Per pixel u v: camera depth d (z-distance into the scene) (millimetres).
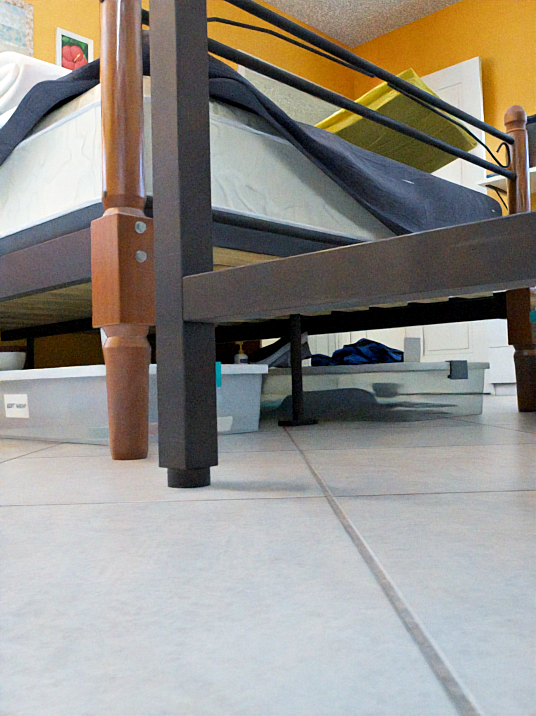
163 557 444
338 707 233
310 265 617
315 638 297
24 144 1353
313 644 290
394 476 783
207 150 772
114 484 781
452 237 523
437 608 331
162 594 365
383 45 4831
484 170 4178
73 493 723
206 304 710
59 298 1960
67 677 263
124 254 1023
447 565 406
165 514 592
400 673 259
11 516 601
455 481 732
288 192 1393
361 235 1563
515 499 615
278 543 474
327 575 392
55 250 1189
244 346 3678
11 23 3128
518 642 285
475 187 4204
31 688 254
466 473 790
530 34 4100
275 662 272
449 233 525
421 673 258
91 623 323
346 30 4759
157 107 767
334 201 1498
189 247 746
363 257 578
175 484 741
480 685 246
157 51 768
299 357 1759
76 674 266
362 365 1841
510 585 363
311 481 763
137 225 1038
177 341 740
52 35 3290
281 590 367
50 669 271
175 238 744
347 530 509
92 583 389
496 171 1986
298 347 1759
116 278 1019
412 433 1386
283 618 323
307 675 259
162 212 760
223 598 356
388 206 1603
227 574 400
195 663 273
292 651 283
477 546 449
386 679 254
